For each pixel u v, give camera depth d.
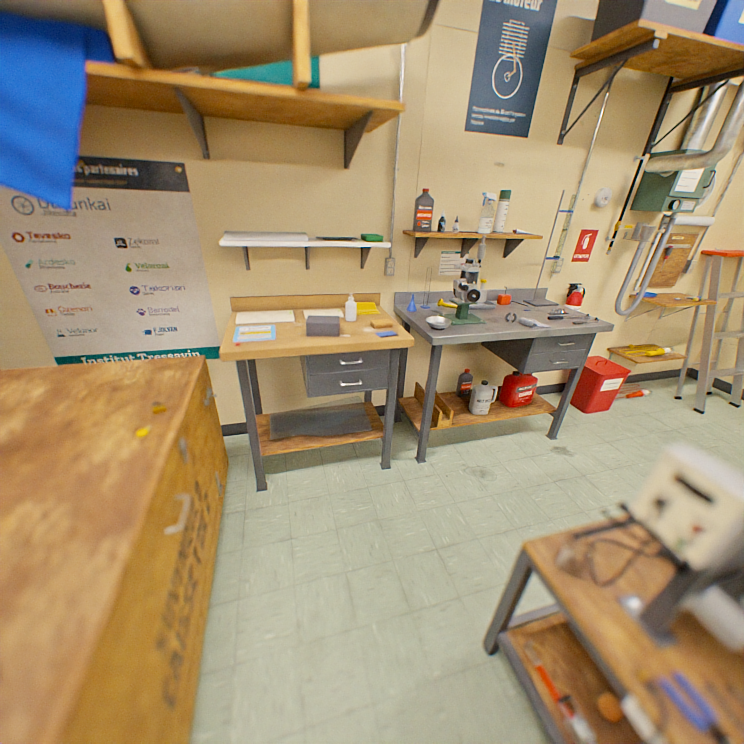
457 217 1.924
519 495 1.924
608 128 2.009
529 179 2.024
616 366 2.664
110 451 0.969
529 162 1.976
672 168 1.879
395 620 1.324
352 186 1.779
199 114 1.452
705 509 0.594
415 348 2.376
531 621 1.206
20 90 0.959
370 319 1.860
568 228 2.225
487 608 1.377
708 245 2.679
